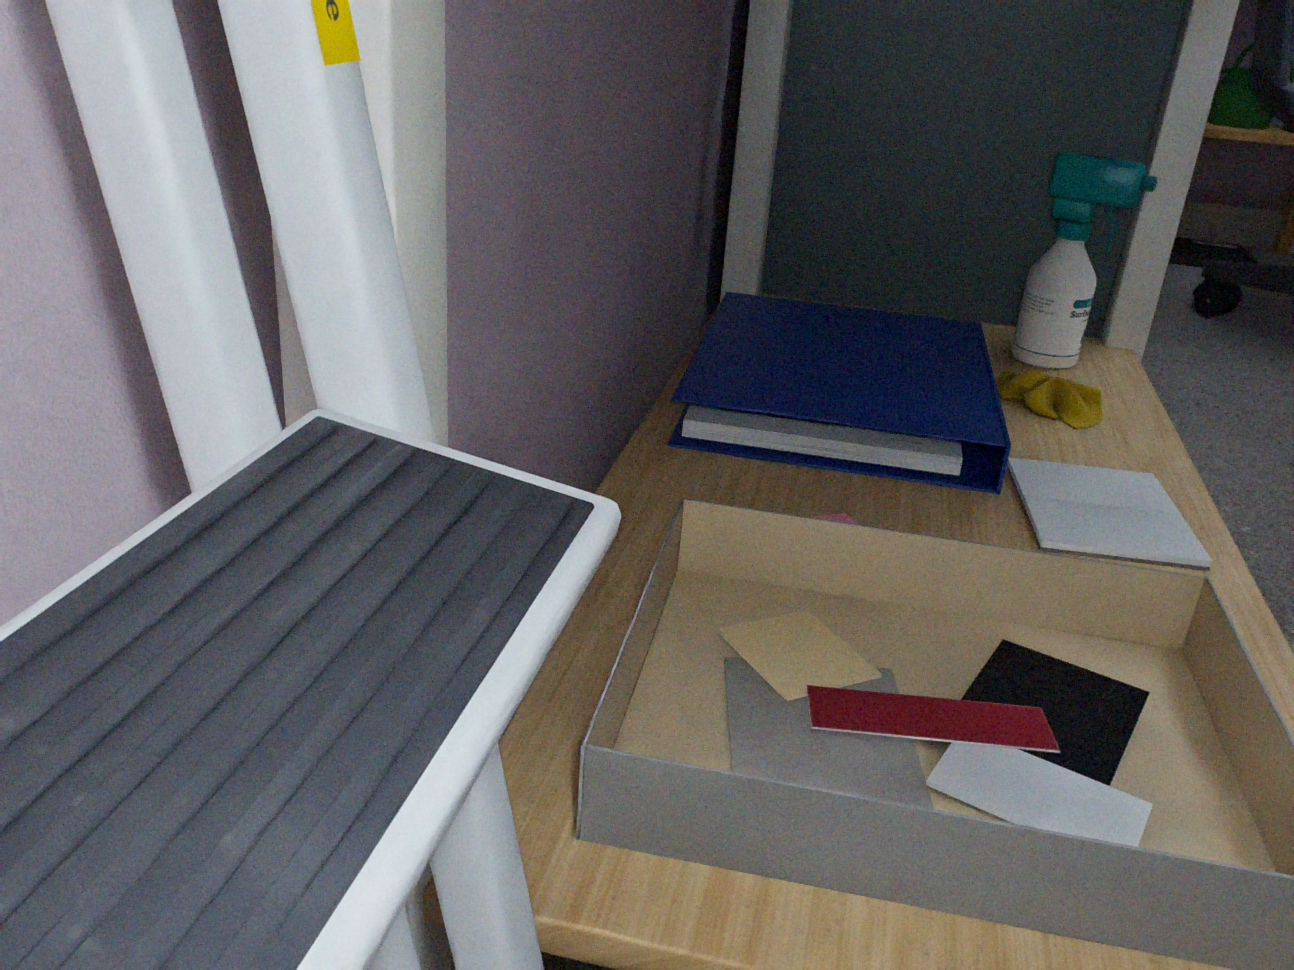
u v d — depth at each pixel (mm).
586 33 725
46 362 299
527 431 739
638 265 985
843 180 1284
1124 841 486
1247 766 531
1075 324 1080
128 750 149
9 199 278
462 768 164
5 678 155
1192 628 632
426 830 153
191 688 162
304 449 228
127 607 175
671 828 461
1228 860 489
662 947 427
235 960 125
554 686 571
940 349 1000
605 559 694
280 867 138
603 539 233
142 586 180
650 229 1009
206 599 181
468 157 564
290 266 243
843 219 1302
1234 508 1362
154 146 215
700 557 679
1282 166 2729
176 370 234
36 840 134
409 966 308
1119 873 428
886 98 1239
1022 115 1214
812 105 1259
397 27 303
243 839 139
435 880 310
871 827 441
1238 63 2482
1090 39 1170
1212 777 540
